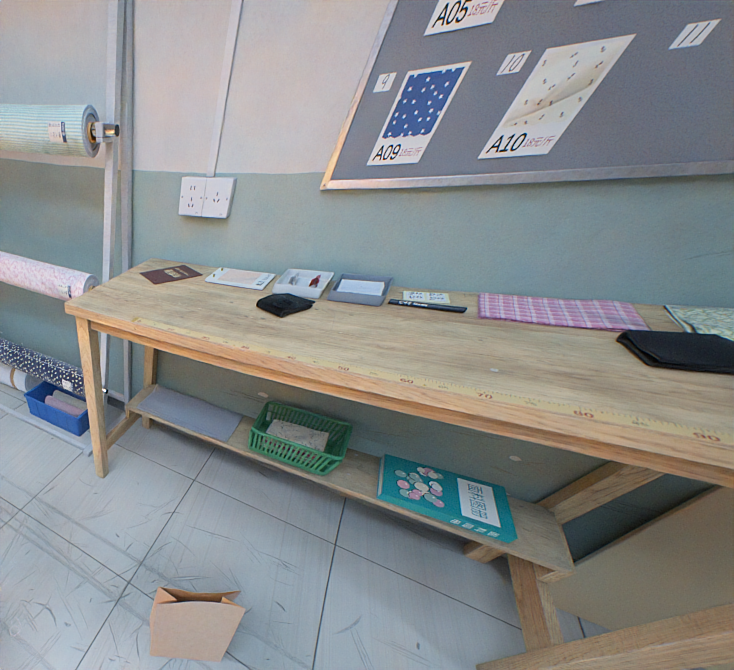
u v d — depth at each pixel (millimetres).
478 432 1063
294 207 973
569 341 699
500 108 734
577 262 799
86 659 1017
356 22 773
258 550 1263
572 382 605
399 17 738
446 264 889
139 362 1628
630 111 679
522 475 1077
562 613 1130
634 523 1023
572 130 712
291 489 1477
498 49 705
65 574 1205
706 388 581
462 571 1216
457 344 713
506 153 756
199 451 1663
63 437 1719
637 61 654
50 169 1321
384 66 774
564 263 808
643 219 737
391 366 666
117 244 1331
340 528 1333
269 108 901
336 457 1056
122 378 1768
